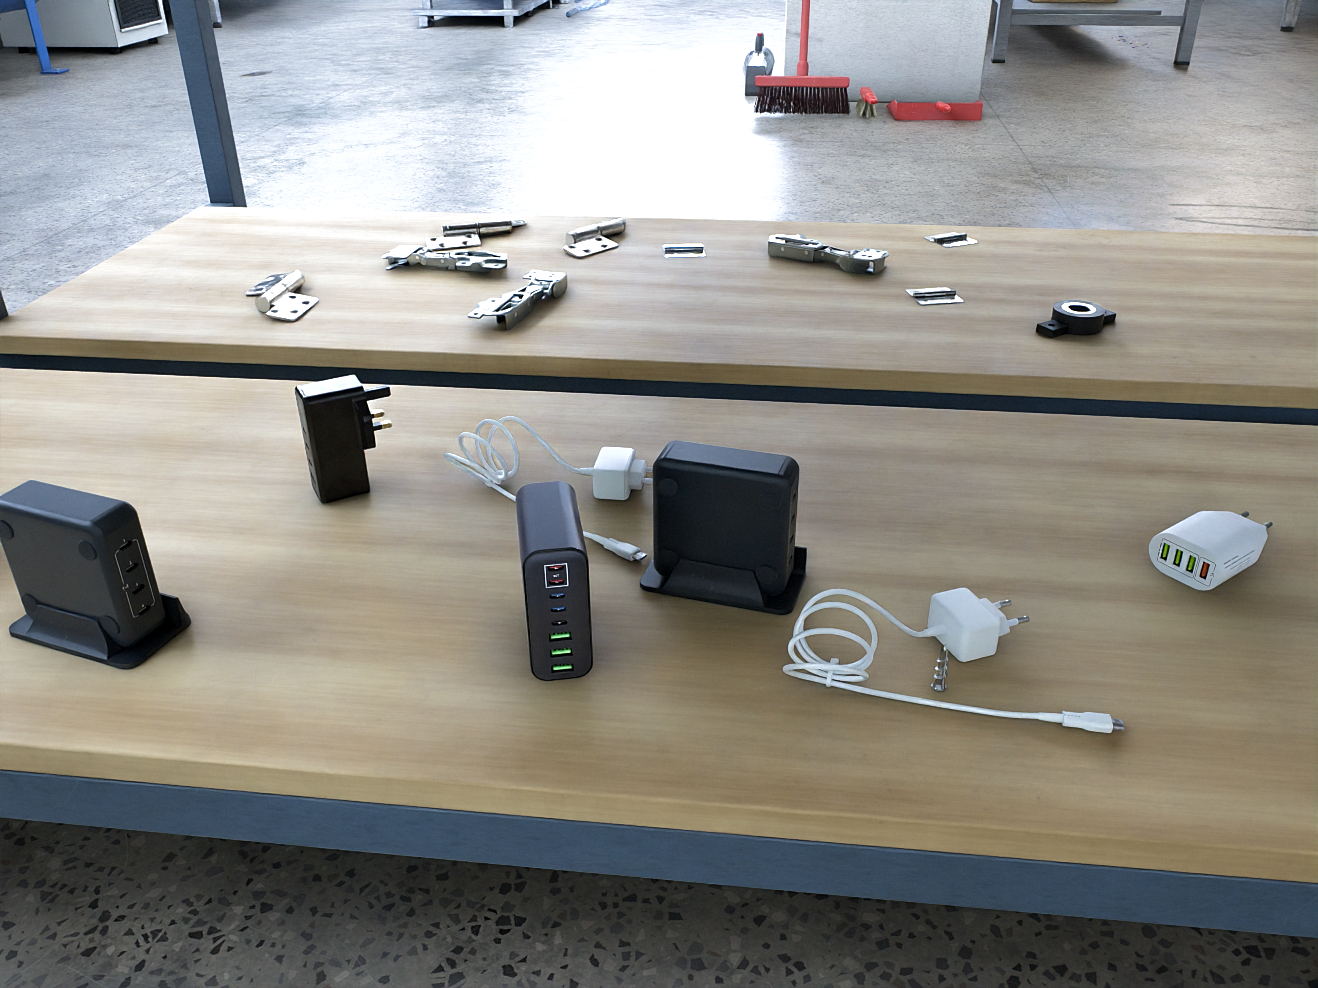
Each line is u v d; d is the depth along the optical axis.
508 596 0.757
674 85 3.732
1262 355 1.111
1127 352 1.120
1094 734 0.633
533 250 1.429
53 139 3.088
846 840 0.591
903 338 1.157
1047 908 0.597
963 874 0.592
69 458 0.939
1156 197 2.463
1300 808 0.582
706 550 0.742
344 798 0.622
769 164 2.754
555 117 3.282
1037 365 1.093
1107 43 4.507
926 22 3.311
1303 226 2.263
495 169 2.733
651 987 0.746
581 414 1.005
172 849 0.854
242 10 5.791
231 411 1.017
